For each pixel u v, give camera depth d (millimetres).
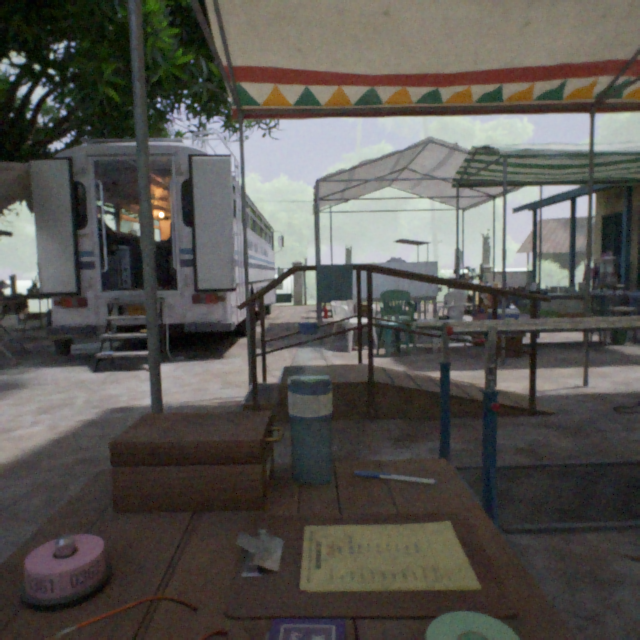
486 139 26209
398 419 3853
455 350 7100
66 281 6689
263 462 805
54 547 620
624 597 1718
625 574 1846
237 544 641
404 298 7885
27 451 3334
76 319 6823
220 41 3707
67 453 3278
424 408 3863
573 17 3482
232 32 3610
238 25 3551
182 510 795
